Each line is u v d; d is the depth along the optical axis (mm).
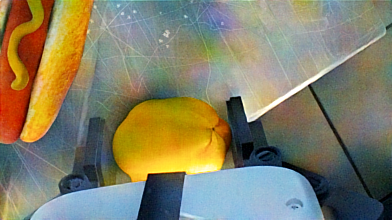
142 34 364
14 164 358
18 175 359
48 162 361
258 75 374
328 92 1321
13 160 358
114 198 220
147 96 366
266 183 216
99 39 361
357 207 231
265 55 374
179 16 366
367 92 1332
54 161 361
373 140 1340
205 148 272
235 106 285
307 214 202
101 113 363
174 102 285
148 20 364
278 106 1309
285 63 375
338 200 236
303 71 377
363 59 1328
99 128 287
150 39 364
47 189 361
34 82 325
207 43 369
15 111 310
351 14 379
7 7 313
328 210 235
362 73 1329
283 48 375
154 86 366
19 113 312
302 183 215
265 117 1307
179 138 270
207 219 204
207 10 368
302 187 213
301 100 1315
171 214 204
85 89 361
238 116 277
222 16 369
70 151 362
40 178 360
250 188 215
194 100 282
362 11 380
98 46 361
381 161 1344
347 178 1336
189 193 216
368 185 1343
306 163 1323
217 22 369
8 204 359
